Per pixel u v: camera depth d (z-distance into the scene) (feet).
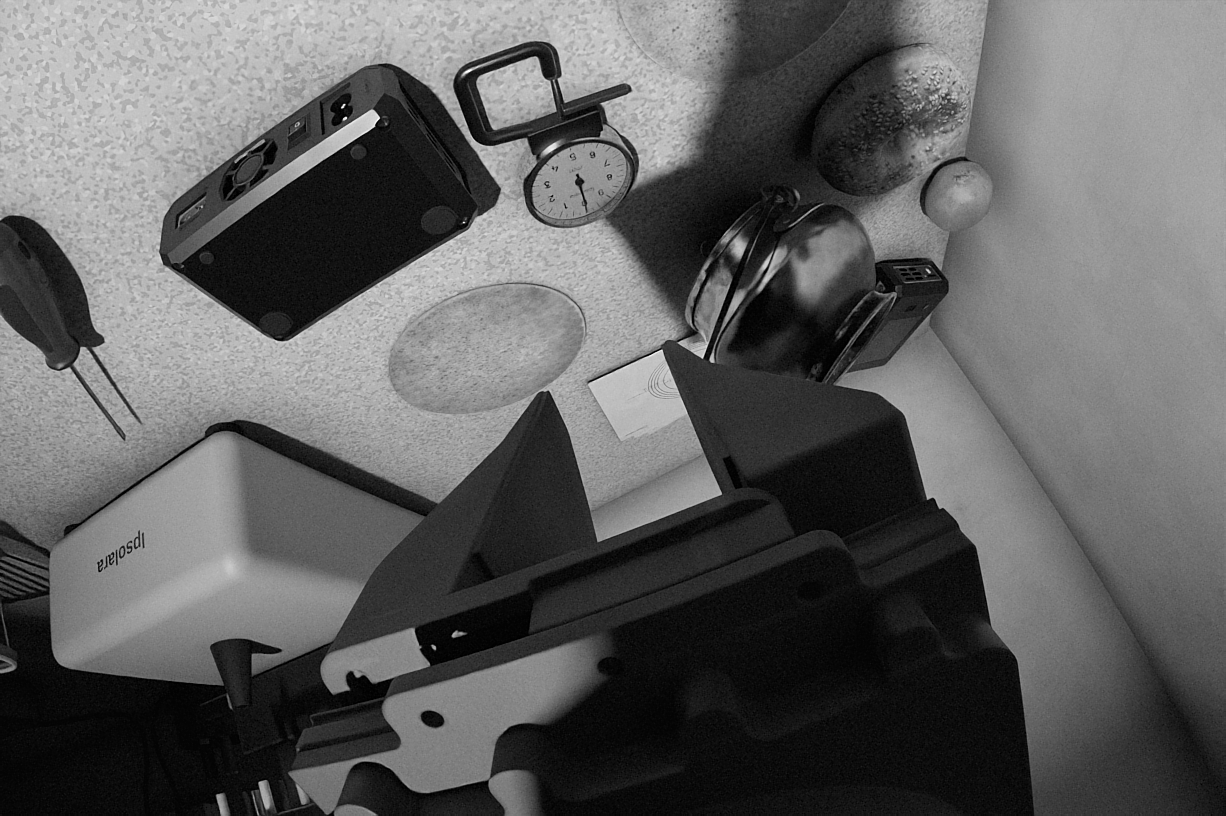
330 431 1.198
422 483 1.519
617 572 0.222
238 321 0.879
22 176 0.527
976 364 1.987
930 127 1.099
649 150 1.004
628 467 1.976
